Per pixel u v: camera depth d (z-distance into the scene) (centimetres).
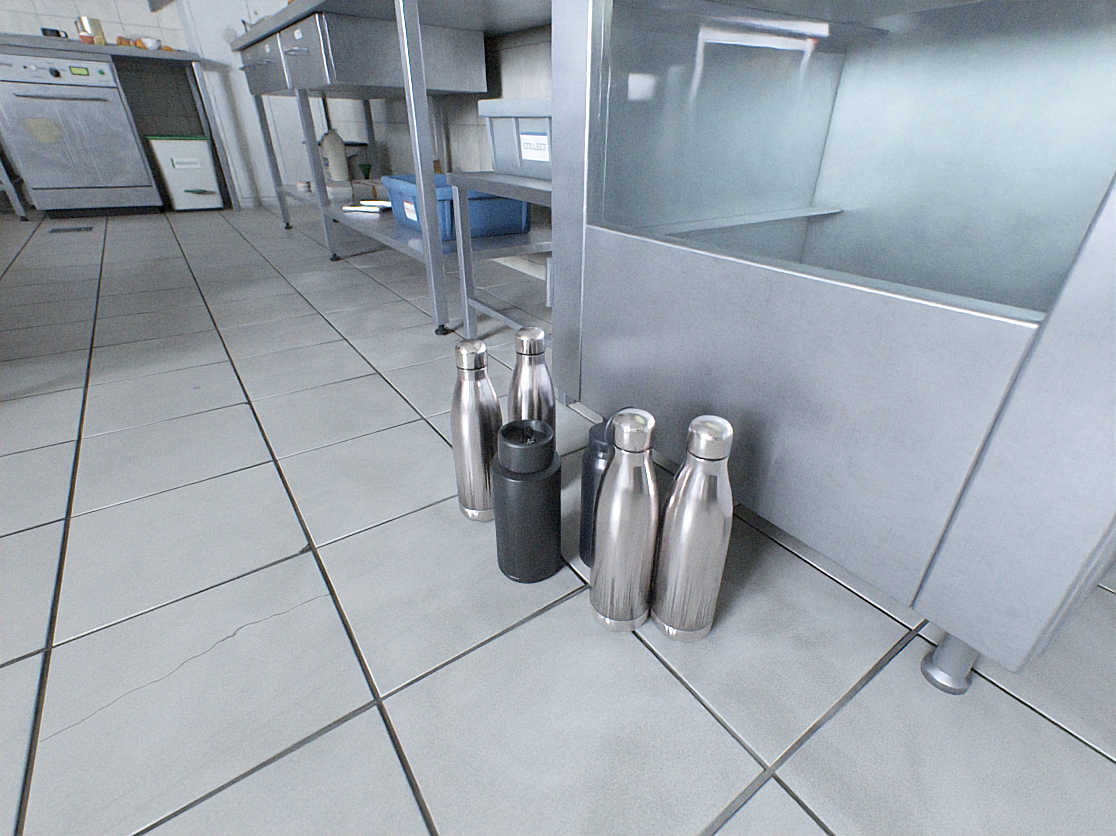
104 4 350.6
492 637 68.6
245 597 73.8
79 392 128.0
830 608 73.2
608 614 66.9
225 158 364.0
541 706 60.4
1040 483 42.8
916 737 58.2
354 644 67.5
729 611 72.5
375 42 180.6
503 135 130.6
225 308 186.1
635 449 56.8
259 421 117.2
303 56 192.3
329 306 190.0
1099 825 51.6
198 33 346.5
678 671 64.4
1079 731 59.3
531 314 185.9
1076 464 40.7
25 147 311.5
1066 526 42.3
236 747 56.4
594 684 62.8
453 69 197.4
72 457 103.8
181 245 276.2
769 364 60.0
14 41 294.6
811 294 53.8
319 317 179.2
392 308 189.1
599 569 64.7
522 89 204.9
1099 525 40.7
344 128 386.5
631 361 79.3
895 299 47.6
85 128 321.6
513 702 60.8
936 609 52.3
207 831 50.0
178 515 88.9
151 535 84.7
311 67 188.3
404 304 193.5
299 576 77.2
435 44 191.0
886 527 54.1
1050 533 43.2
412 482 97.5
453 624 70.0
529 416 84.1
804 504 61.2
